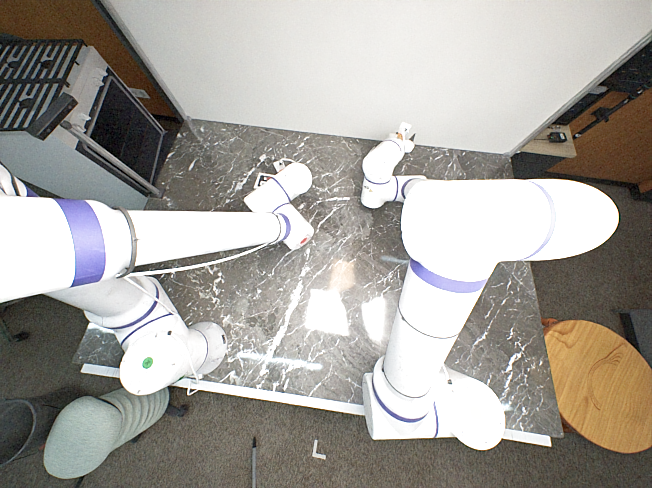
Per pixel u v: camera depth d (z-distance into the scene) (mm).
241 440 1477
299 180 702
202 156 1178
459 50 796
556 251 282
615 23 686
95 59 1446
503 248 276
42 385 1572
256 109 1147
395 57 842
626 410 994
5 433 1334
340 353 866
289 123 1203
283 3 740
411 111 1041
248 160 1173
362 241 1026
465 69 850
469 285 311
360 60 867
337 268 981
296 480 1413
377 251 1010
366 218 1066
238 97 1096
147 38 901
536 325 911
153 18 833
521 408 813
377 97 999
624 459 1475
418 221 307
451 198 265
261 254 998
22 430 1400
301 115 1144
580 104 1275
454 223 260
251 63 934
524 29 723
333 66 901
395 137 790
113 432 1065
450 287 318
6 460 1240
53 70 1338
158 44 916
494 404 576
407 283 388
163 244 331
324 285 955
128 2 798
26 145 1240
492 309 930
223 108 1170
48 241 224
